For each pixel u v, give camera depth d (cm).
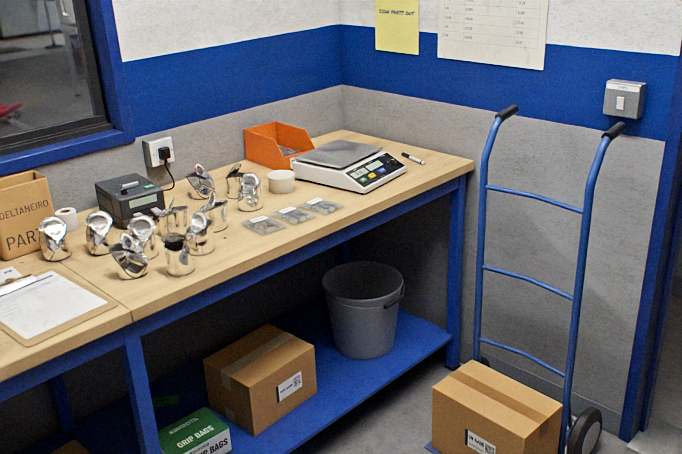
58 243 182.5
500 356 270.5
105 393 242.2
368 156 235.8
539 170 231.4
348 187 222.0
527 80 223.9
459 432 226.8
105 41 208.6
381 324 255.4
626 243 217.2
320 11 266.9
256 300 283.3
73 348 151.2
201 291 173.0
